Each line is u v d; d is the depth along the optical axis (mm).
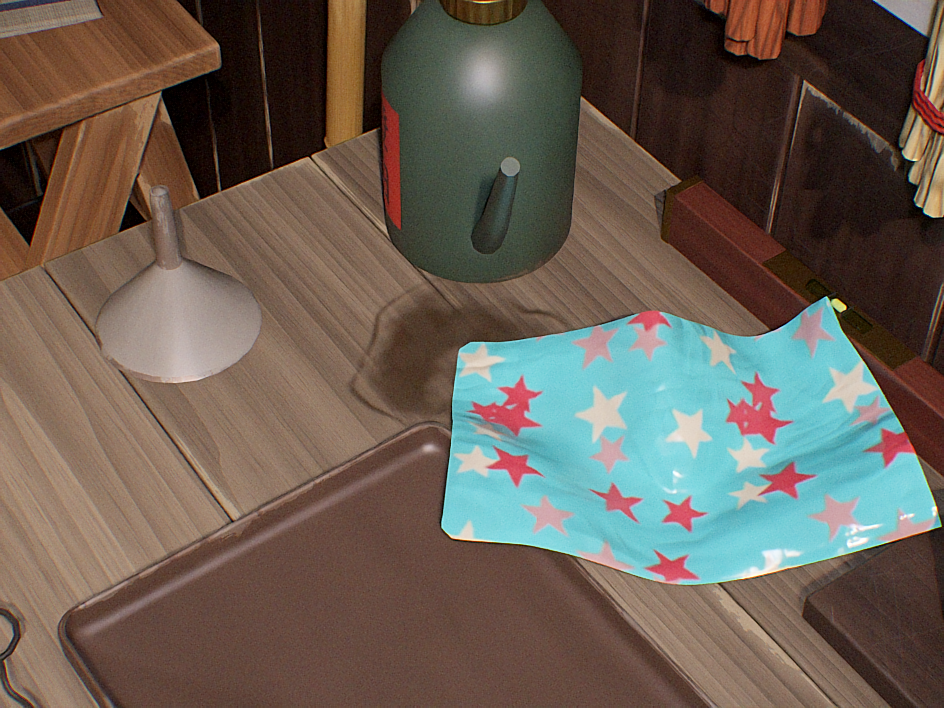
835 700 715
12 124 1103
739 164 924
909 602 730
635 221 923
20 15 1177
